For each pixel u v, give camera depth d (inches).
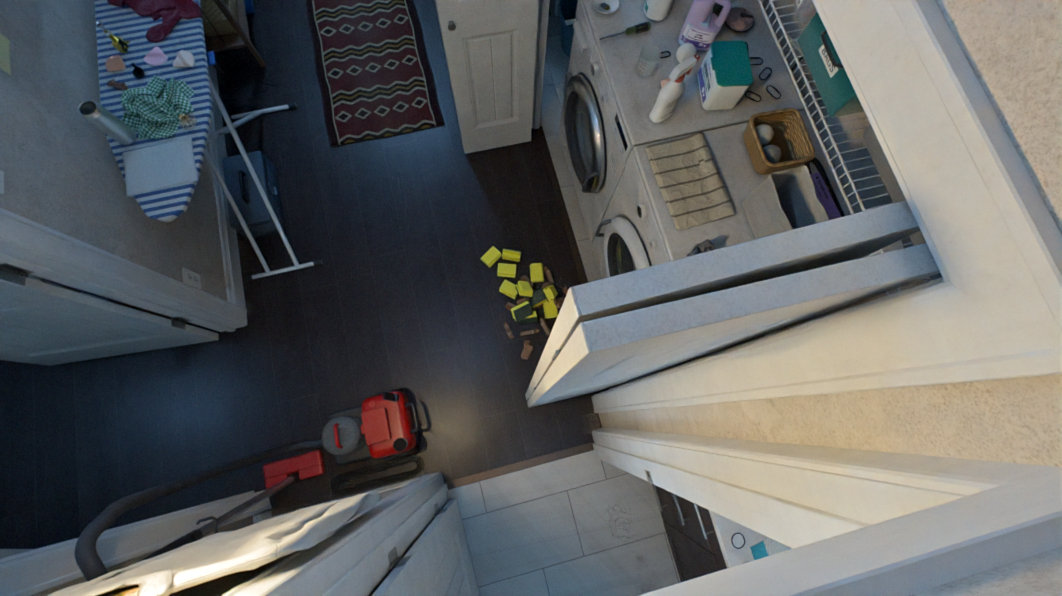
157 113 67.07
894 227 18.66
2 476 88.40
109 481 88.79
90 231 62.87
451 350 96.58
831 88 44.84
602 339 17.24
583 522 89.80
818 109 46.19
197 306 81.36
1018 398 15.79
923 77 15.80
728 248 18.23
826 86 45.38
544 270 100.31
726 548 58.12
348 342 96.28
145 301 72.68
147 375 93.49
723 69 62.04
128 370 93.60
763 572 13.19
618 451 70.06
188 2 71.12
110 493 88.32
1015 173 14.00
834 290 17.97
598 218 91.40
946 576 11.36
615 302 17.58
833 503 23.05
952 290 16.64
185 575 28.30
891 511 19.40
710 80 63.66
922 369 18.35
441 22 71.11
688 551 76.08
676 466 45.77
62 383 92.62
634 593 87.25
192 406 92.40
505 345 97.17
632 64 68.19
